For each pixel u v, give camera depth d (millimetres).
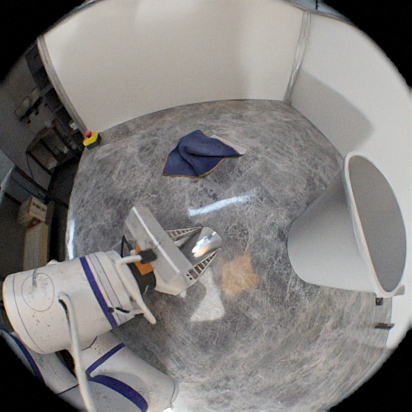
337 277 148
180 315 269
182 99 608
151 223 148
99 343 103
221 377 182
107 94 431
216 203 387
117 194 410
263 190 401
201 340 240
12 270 400
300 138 518
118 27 151
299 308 255
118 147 512
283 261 314
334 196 162
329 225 165
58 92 255
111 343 119
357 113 286
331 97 379
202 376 185
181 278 202
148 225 142
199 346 232
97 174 455
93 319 81
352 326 177
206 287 298
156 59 370
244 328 249
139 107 570
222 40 332
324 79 346
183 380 177
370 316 162
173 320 263
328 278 173
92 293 93
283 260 315
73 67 212
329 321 217
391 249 111
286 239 337
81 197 414
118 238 350
